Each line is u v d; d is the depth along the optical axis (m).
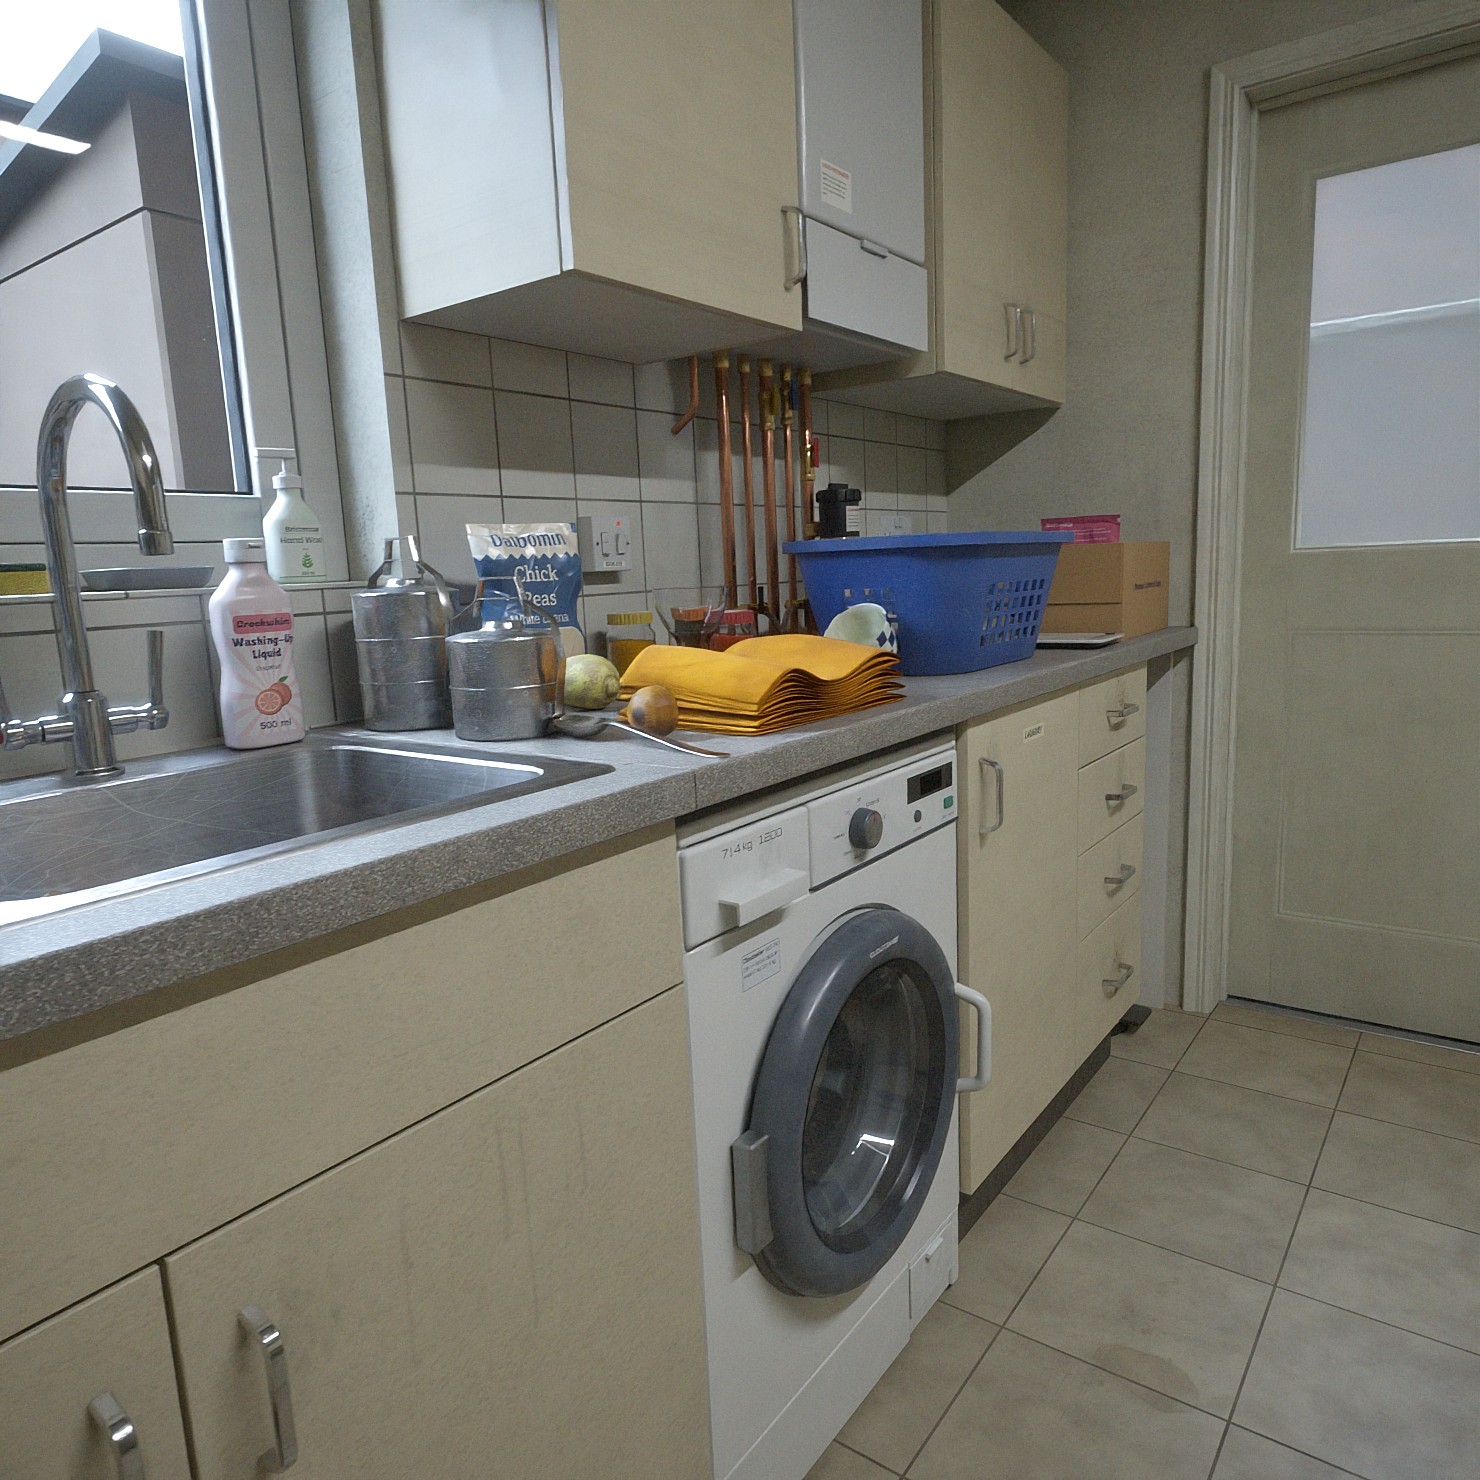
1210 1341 1.446
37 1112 0.543
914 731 1.260
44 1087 0.545
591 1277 0.893
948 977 1.355
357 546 1.438
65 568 0.969
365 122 1.303
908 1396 1.374
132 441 0.844
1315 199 2.193
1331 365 2.224
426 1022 0.737
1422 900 2.271
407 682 1.223
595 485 1.663
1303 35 2.058
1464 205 2.049
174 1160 0.602
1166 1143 1.931
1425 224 2.090
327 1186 0.683
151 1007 0.586
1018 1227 1.709
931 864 1.400
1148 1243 1.655
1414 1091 2.075
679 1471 1.013
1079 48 2.303
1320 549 2.277
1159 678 2.376
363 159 1.304
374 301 1.333
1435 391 2.124
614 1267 0.916
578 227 1.170
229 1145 0.627
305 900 0.633
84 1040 0.559
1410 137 2.068
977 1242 1.676
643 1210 0.943
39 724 0.968
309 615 1.286
